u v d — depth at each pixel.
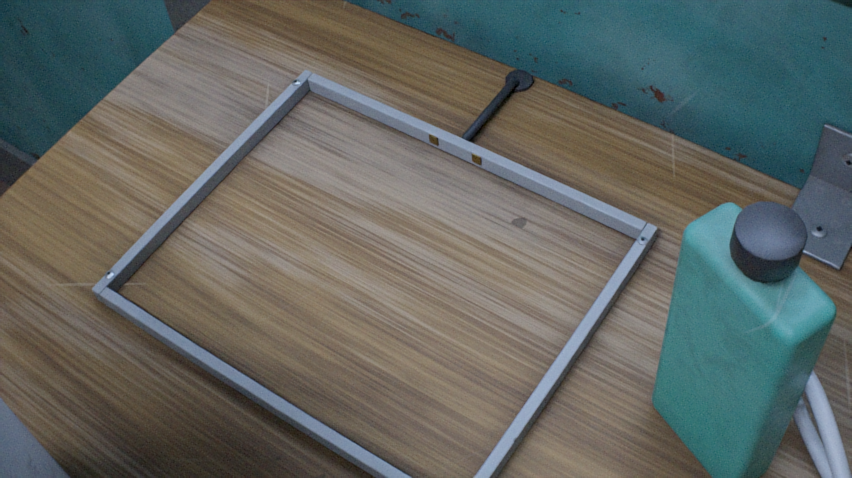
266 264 0.578
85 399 0.535
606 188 0.589
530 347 0.532
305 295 0.563
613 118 0.621
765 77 0.553
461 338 0.539
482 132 0.623
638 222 0.560
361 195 0.602
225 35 0.697
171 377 0.539
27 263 0.593
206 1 0.861
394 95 0.648
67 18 1.080
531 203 0.588
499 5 0.641
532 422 0.503
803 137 0.567
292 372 0.535
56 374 0.545
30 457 0.399
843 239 0.551
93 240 0.599
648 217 0.575
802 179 0.591
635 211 0.578
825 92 0.534
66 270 0.587
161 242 0.592
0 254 0.599
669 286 0.546
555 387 0.512
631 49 0.600
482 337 0.538
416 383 0.525
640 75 0.612
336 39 0.684
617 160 0.601
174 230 0.598
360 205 0.597
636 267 0.552
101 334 0.559
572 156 0.606
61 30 1.113
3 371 0.549
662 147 0.604
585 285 0.552
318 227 0.590
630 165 0.598
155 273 0.581
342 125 0.636
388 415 0.515
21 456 0.390
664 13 0.564
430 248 0.575
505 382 0.521
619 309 0.541
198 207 0.607
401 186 0.603
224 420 0.521
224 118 0.649
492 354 0.531
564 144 0.612
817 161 0.568
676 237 0.565
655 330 0.531
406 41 0.677
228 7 0.715
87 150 0.644
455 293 0.556
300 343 0.545
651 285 0.548
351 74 0.662
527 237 0.574
